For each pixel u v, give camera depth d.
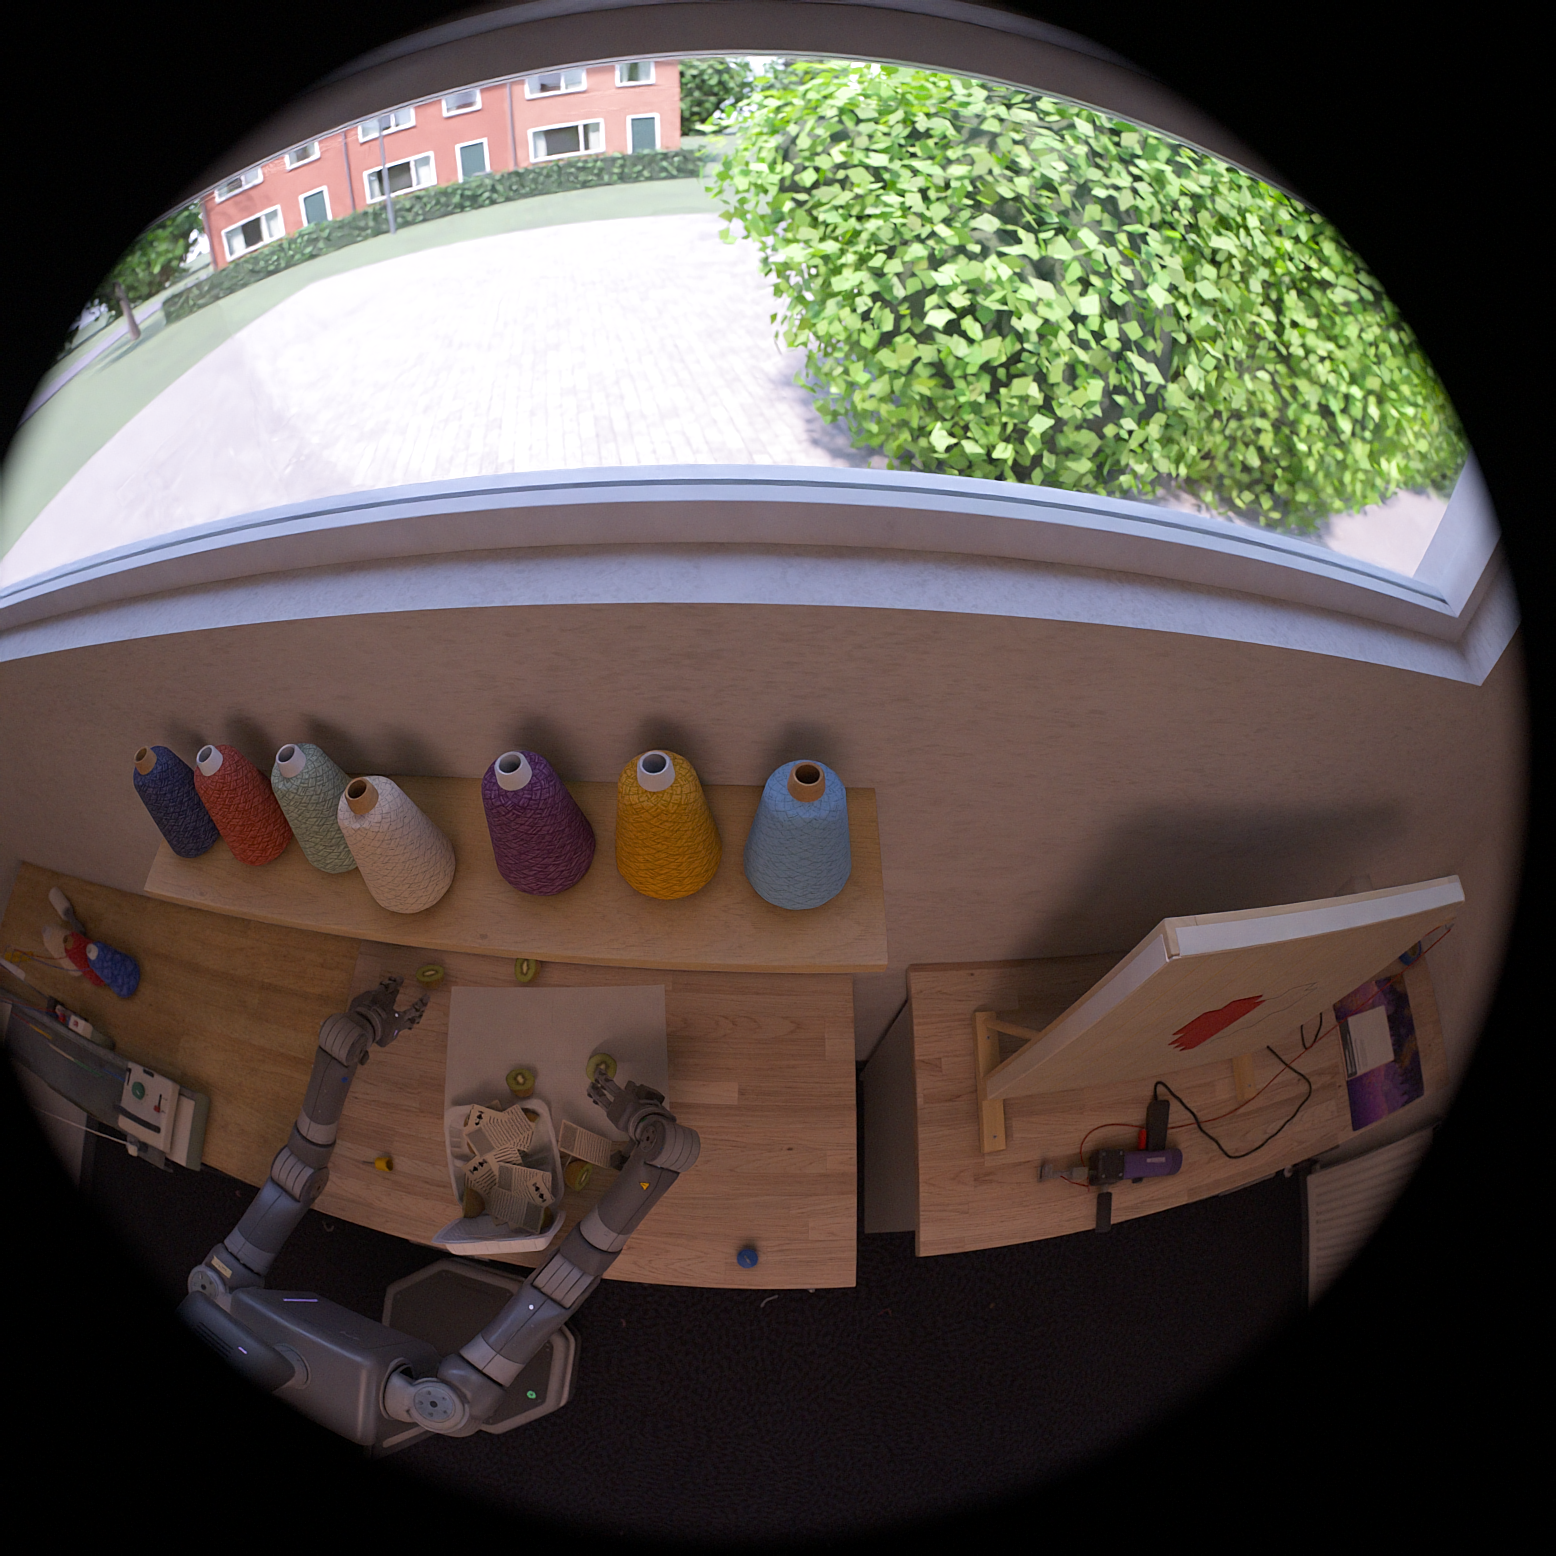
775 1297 1.489
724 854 0.791
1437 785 0.813
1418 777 0.797
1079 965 1.254
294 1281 1.362
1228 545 0.648
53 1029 1.015
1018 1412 1.181
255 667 0.700
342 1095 0.907
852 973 1.309
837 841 0.676
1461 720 0.675
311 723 0.780
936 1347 1.361
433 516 0.658
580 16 0.276
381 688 0.730
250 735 0.802
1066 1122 1.065
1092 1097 1.088
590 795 0.839
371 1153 1.054
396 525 0.664
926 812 0.884
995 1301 1.432
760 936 0.731
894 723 0.755
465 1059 1.189
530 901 0.754
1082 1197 0.972
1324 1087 1.008
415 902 0.711
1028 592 0.651
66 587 0.673
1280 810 0.873
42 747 0.850
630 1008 1.266
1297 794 0.840
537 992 1.280
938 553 0.684
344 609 0.648
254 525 0.684
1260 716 0.713
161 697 0.741
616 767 0.829
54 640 0.672
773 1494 1.069
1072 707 0.722
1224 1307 1.256
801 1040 1.229
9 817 1.124
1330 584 0.642
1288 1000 0.766
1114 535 0.645
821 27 0.290
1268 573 0.650
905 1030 1.348
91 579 0.671
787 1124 1.133
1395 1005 1.081
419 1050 1.193
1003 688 0.705
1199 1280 1.345
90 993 1.153
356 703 0.750
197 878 0.749
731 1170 1.081
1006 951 1.240
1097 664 0.670
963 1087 1.124
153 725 0.790
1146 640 0.638
